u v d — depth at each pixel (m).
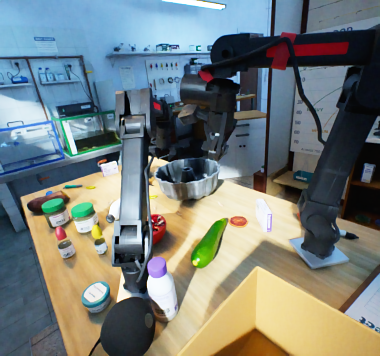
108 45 2.964
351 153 0.405
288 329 0.326
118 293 0.473
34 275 1.718
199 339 0.254
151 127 0.514
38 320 1.365
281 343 0.348
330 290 0.442
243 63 0.401
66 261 0.597
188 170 0.855
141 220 0.453
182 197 0.798
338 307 0.410
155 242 0.602
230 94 0.434
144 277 0.462
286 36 0.368
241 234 0.627
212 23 3.998
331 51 0.357
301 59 0.374
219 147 0.487
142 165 0.489
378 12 1.578
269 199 0.785
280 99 2.036
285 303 0.313
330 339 0.277
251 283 0.326
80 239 0.681
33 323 1.350
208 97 0.445
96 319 0.436
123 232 0.455
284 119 2.174
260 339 0.370
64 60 2.674
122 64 3.142
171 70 3.659
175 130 3.263
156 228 0.610
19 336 1.284
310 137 2.186
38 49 2.490
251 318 0.359
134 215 0.461
